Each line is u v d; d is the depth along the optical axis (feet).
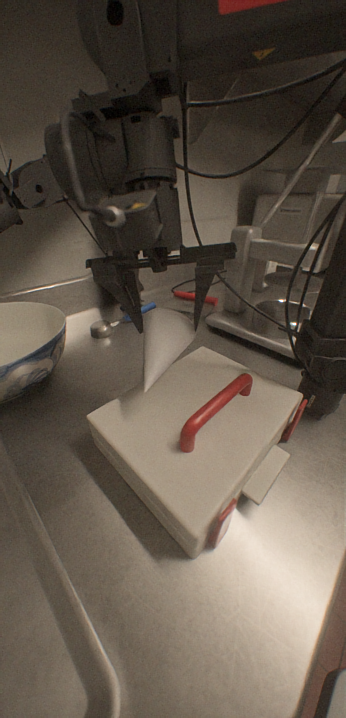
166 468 0.769
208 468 0.770
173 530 0.728
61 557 0.728
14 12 1.298
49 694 0.518
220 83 2.009
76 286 2.103
